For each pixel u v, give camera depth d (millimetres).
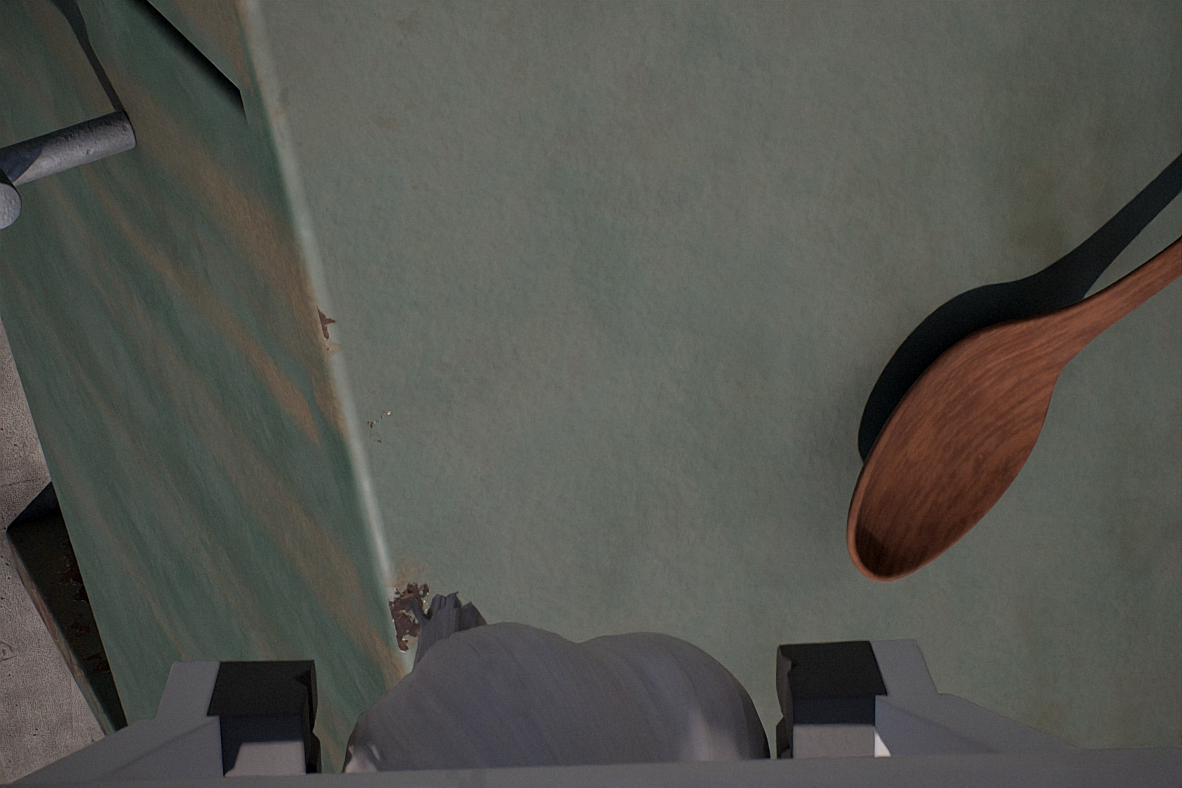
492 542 501
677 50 474
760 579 533
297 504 594
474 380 484
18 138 800
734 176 490
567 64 465
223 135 528
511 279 478
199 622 808
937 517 533
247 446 626
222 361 617
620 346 495
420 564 496
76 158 614
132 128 618
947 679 568
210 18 502
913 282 519
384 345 472
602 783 219
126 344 746
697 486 517
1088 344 546
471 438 489
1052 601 573
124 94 613
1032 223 526
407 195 462
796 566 536
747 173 491
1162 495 574
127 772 243
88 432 895
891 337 522
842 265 510
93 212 717
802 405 520
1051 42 510
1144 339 553
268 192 463
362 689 600
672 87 476
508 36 457
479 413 487
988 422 537
